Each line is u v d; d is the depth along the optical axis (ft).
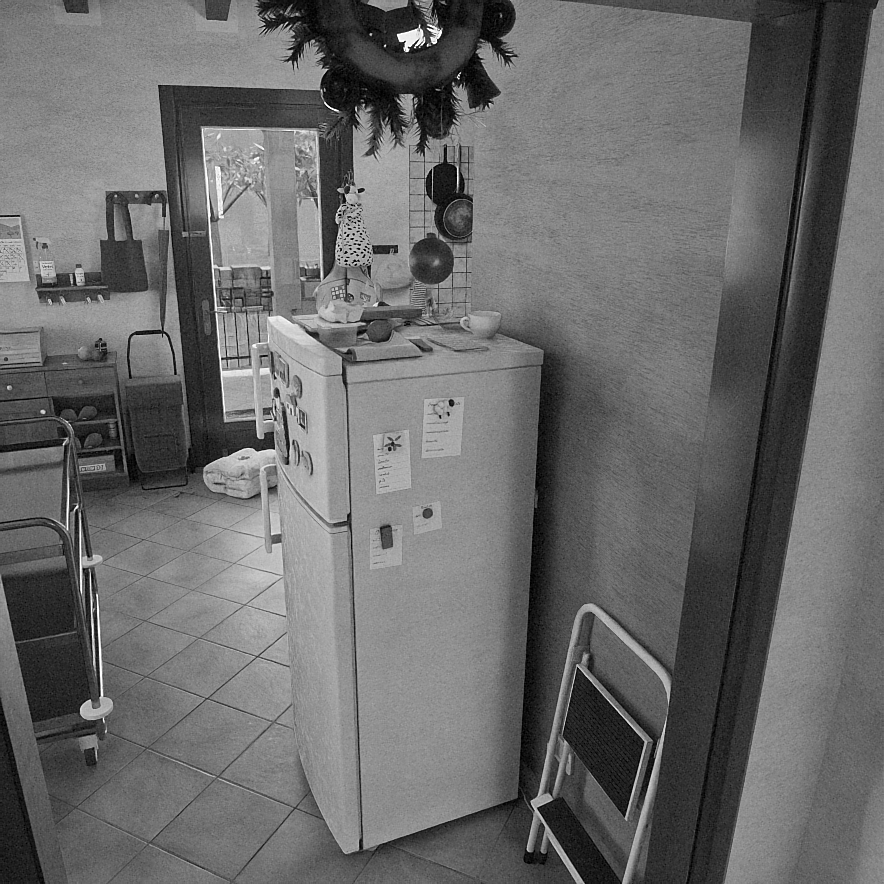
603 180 5.621
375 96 3.065
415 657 6.743
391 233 16.982
